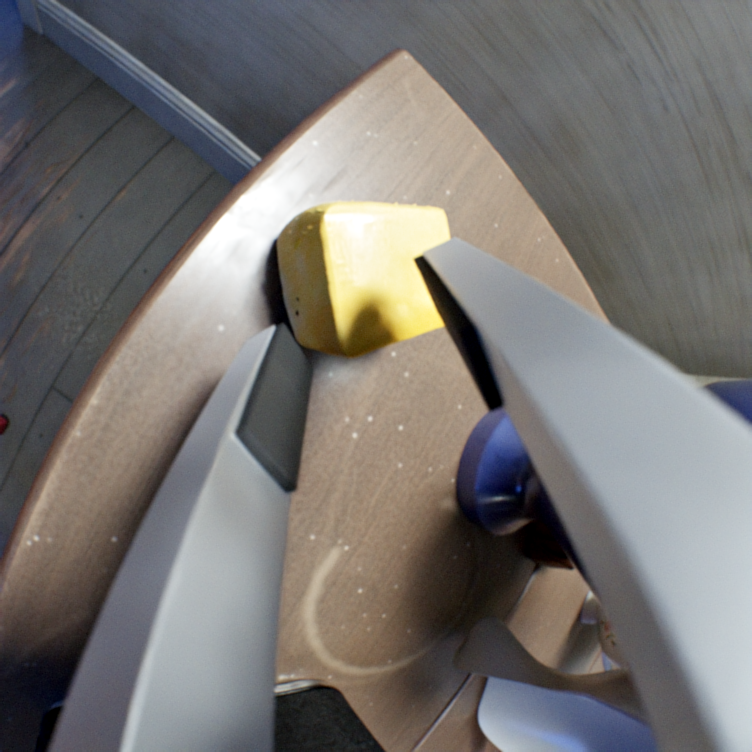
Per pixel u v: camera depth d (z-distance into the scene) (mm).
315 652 111
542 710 143
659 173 299
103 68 550
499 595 158
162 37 440
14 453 567
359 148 111
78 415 76
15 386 570
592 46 231
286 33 372
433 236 89
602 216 397
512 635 123
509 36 266
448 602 141
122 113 632
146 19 406
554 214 442
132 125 649
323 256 75
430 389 129
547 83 292
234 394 52
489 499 127
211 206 767
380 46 344
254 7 344
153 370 86
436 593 137
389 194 117
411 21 298
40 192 563
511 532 137
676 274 389
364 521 118
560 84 285
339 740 81
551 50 257
